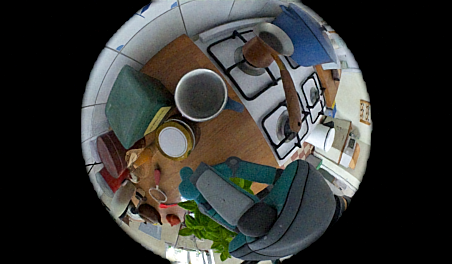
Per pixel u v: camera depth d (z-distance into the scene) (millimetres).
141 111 80
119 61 66
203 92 199
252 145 255
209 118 126
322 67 242
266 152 270
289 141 338
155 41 113
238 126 236
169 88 188
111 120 69
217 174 56
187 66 183
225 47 226
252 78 262
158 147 130
